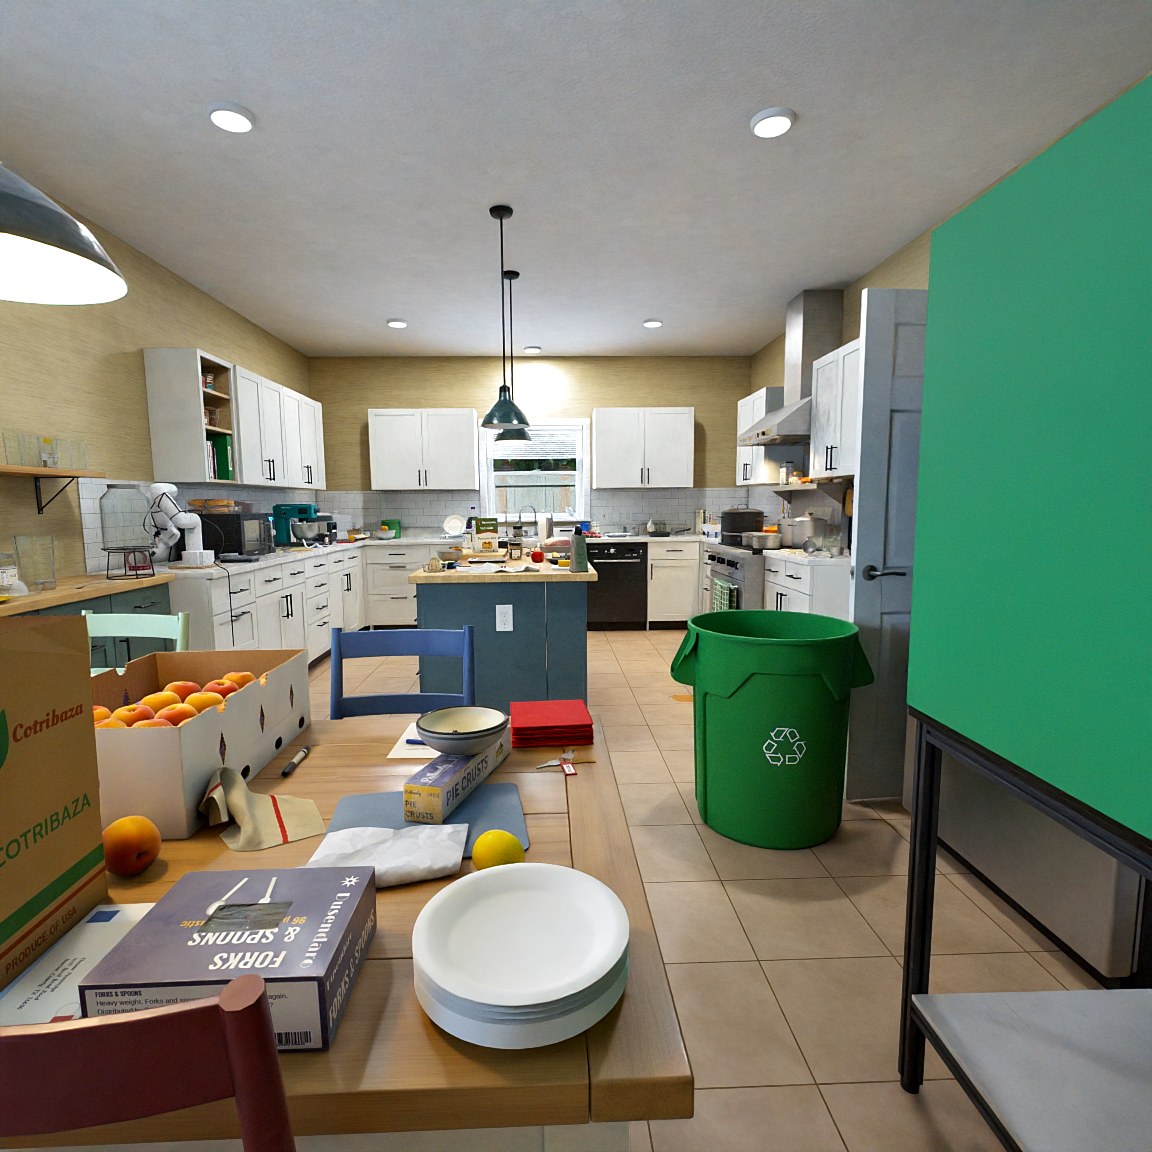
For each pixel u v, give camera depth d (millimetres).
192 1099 396
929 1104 1331
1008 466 1004
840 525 4451
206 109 2411
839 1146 1246
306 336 5674
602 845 914
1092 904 1604
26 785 681
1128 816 803
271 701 1232
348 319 5169
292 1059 566
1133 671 793
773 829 2289
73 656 749
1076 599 878
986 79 2300
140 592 3006
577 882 732
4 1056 373
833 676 2225
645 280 4331
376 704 1565
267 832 957
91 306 3353
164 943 607
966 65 2225
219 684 1286
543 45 2106
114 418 3520
